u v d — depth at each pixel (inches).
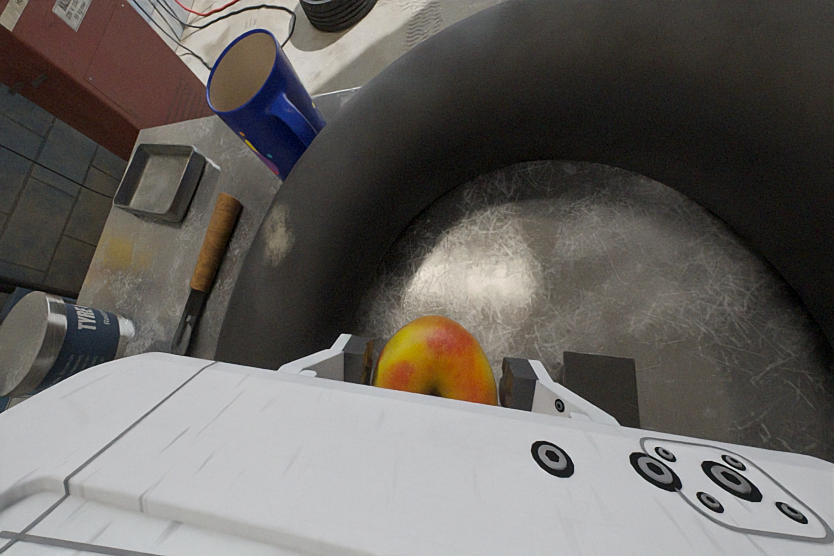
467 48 7.73
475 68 7.56
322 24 66.00
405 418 2.60
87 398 2.57
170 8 85.81
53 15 41.96
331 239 7.87
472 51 7.66
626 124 7.16
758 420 6.78
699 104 6.22
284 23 74.40
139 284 14.64
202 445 2.20
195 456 2.11
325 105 13.98
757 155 5.98
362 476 2.05
